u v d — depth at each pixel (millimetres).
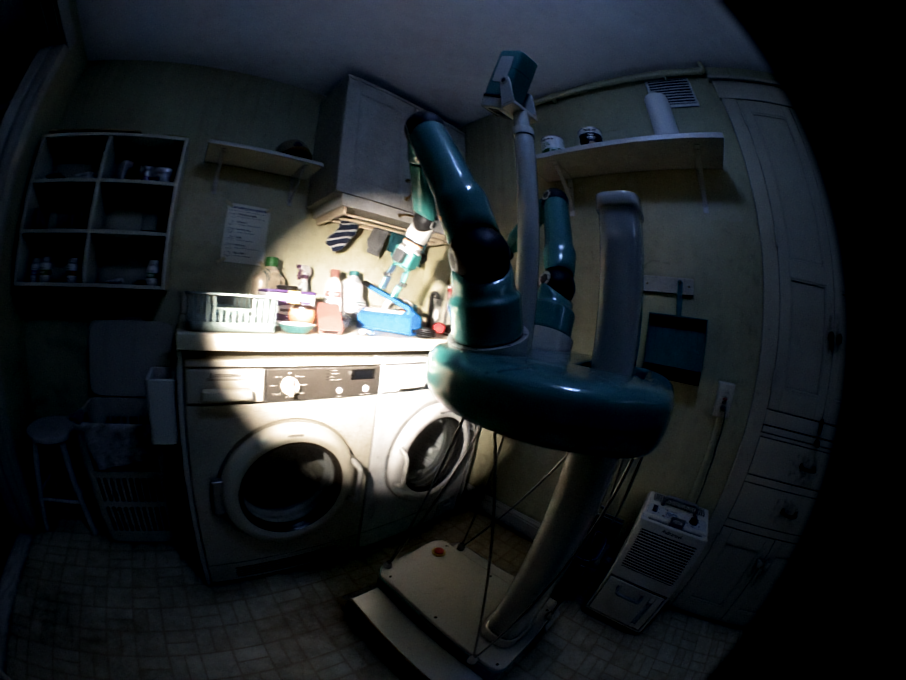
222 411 768
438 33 818
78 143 783
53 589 444
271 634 629
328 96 1295
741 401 384
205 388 736
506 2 544
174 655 444
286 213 1402
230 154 1112
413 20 768
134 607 565
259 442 787
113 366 1055
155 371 801
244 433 805
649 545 462
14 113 433
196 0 598
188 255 1208
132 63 856
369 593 724
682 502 462
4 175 496
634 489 725
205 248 1241
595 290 965
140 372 1115
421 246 848
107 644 369
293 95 1306
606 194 377
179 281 1204
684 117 449
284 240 1417
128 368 1089
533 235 565
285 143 1185
